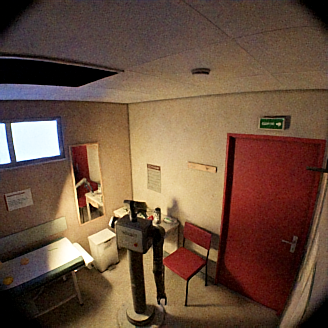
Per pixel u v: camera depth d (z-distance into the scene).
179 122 2.358
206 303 2.149
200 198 2.351
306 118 1.460
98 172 2.735
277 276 1.891
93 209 2.756
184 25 0.498
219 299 2.196
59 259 1.964
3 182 1.844
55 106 2.163
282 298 1.854
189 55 0.761
